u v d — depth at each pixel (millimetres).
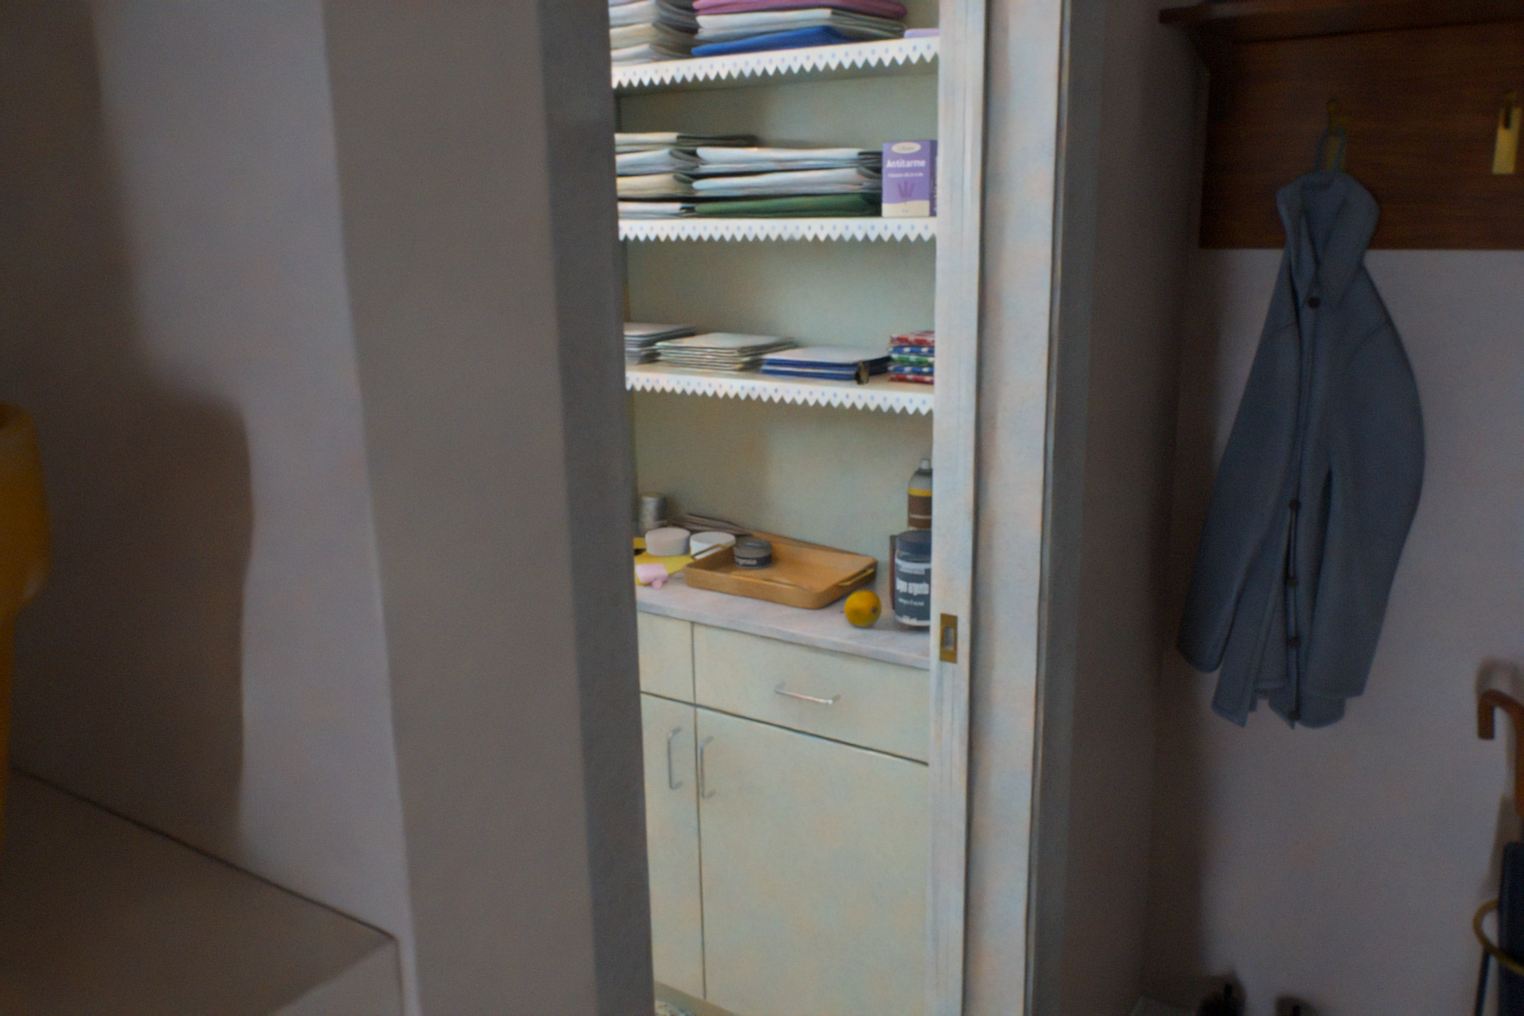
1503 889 1792
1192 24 1720
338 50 252
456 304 286
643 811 916
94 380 321
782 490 2597
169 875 329
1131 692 2082
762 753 2195
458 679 301
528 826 329
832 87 2336
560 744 336
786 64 2019
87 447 330
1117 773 2067
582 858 350
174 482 311
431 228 277
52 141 308
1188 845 2283
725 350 2286
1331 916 2166
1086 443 1725
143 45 279
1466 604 1942
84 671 358
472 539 299
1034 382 1572
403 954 300
